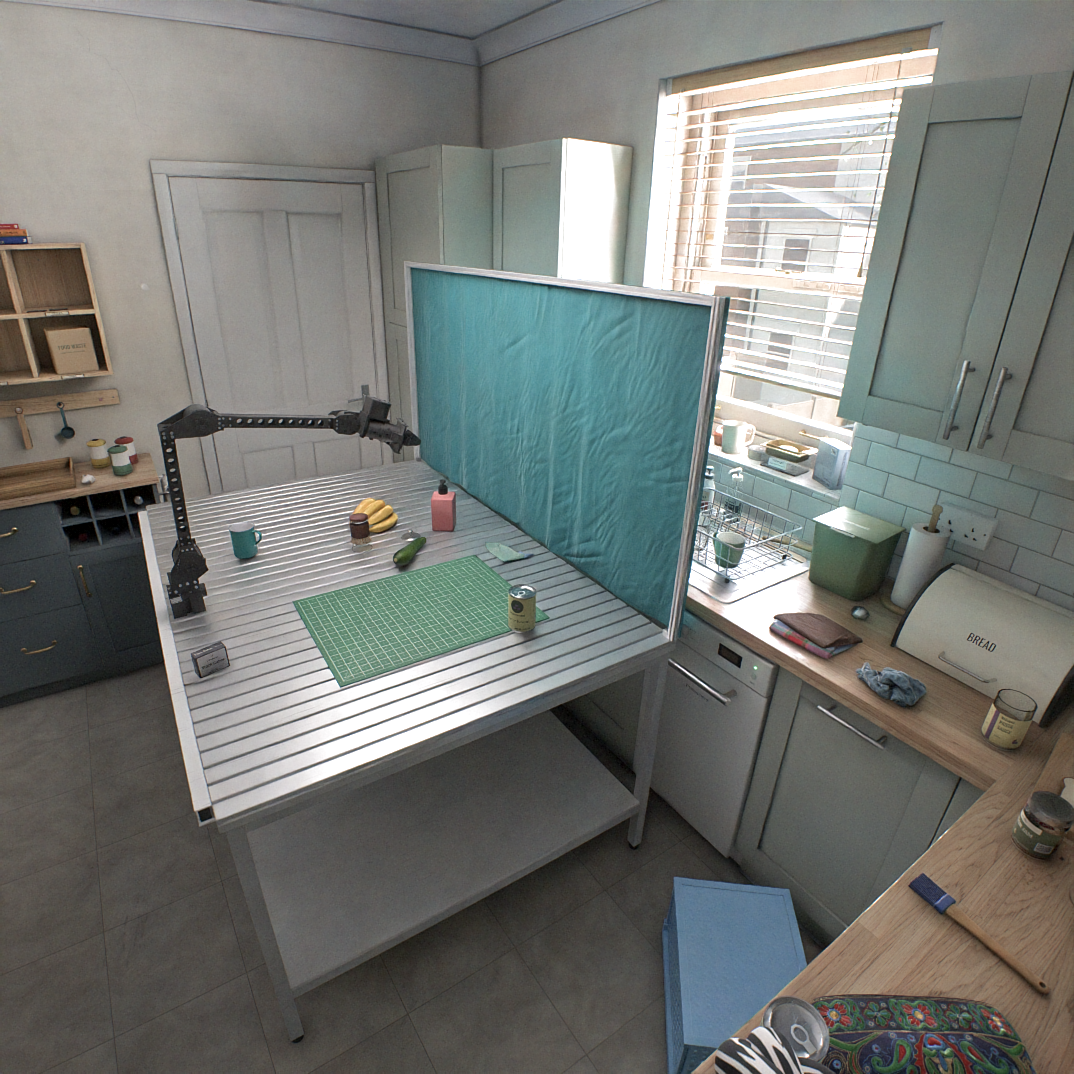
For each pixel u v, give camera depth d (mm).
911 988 827
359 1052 1507
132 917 1789
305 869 1717
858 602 1764
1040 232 1150
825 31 1684
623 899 1907
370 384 3337
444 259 2611
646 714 1839
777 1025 695
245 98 2556
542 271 2472
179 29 2345
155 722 2531
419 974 1687
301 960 1491
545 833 1852
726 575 1841
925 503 1764
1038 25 1301
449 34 2816
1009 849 1030
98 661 2684
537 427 2095
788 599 1771
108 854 1973
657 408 1607
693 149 2337
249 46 2493
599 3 2285
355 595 1877
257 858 1741
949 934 896
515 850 1797
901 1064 701
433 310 2566
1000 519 1609
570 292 1797
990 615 1424
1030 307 1193
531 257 2510
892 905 940
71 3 2132
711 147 2358
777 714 1649
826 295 1920
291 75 2615
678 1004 1510
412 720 1407
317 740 1341
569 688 1547
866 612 1669
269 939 1336
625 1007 1623
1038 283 1173
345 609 1806
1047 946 875
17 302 2221
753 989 1438
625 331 1649
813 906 1684
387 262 3039
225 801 1185
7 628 2436
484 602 1861
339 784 1267
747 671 1680
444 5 2455
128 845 2008
